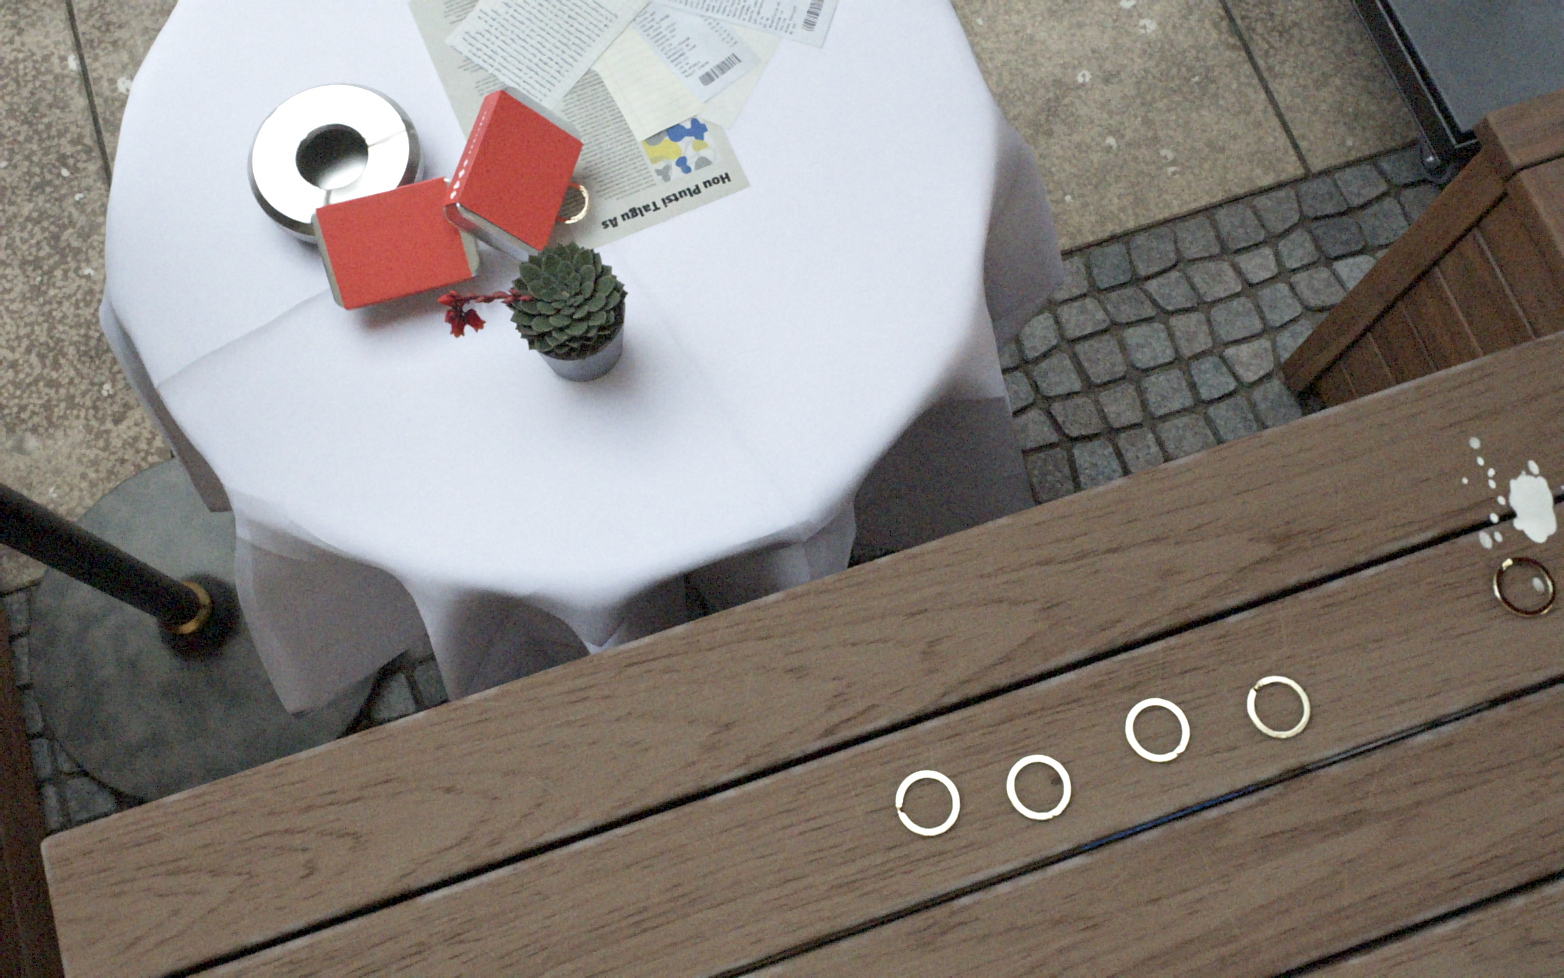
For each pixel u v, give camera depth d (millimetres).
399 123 961
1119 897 667
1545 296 1227
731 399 943
